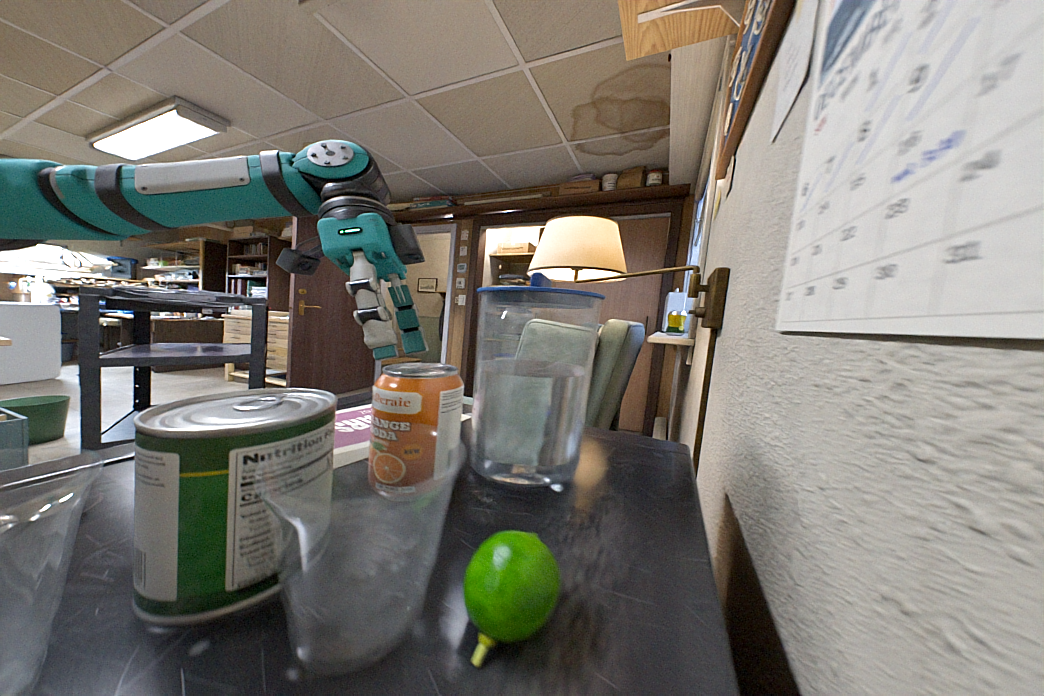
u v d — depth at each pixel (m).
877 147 0.144
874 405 0.131
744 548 0.268
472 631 0.136
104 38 1.305
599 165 2.126
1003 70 0.089
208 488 0.130
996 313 0.082
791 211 0.260
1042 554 0.070
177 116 1.703
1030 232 0.077
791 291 0.225
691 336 0.940
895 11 0.144
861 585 0.125
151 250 4.513
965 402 0.093
